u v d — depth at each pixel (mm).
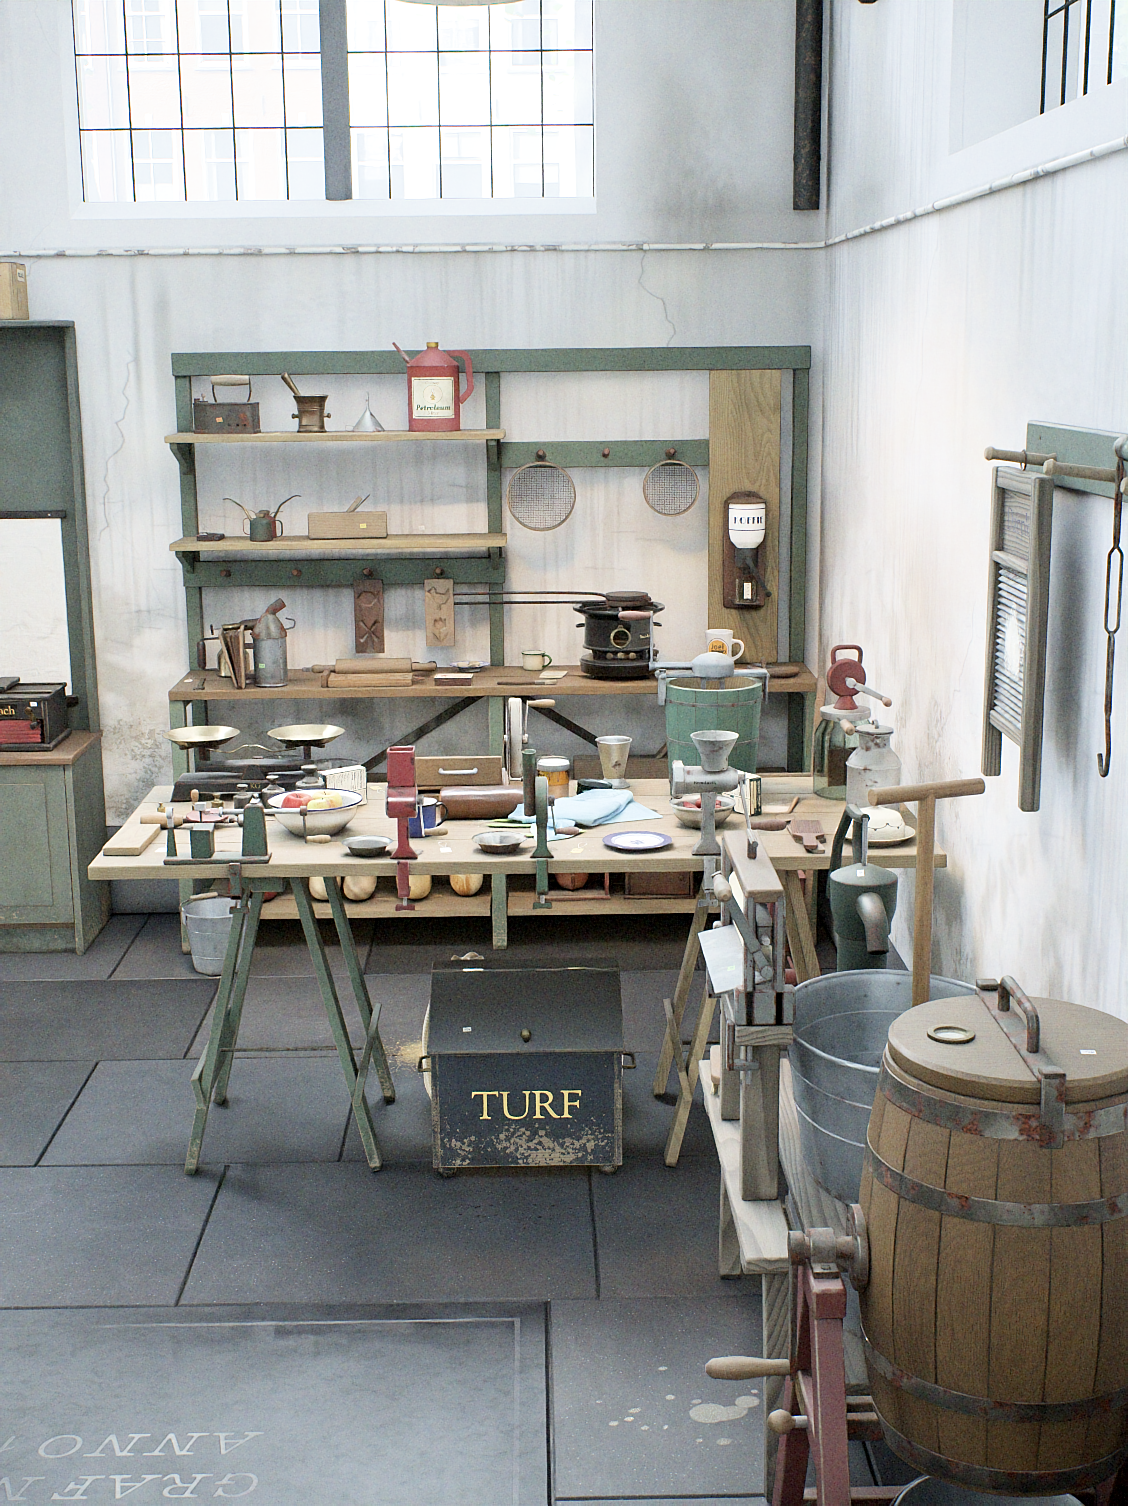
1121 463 2727
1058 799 3361
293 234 5872
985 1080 2309
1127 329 2939
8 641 6082
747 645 6068
